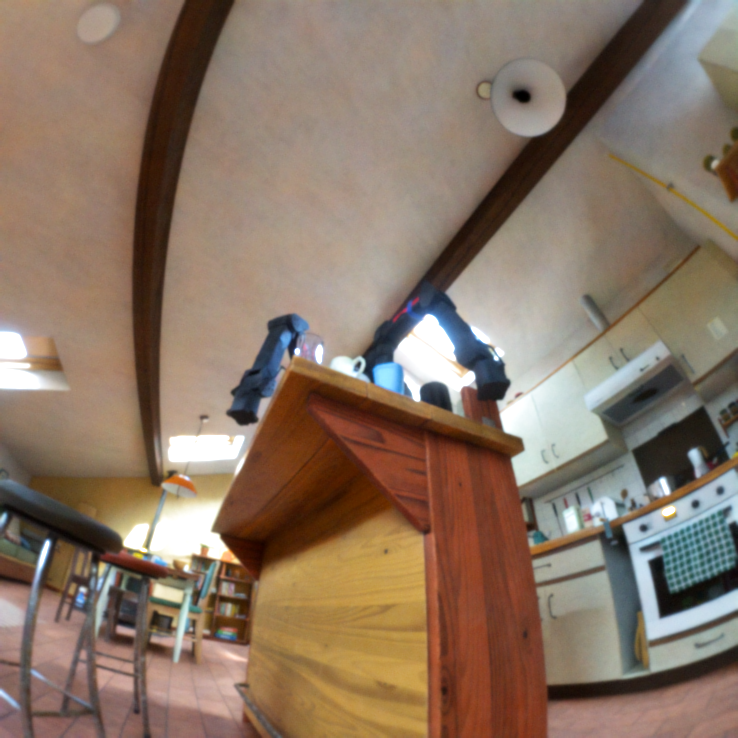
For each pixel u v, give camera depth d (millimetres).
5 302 1536
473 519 538
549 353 2764
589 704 853
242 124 1371
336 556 760
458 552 482
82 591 2654
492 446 672
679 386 1569
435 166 1884
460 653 373
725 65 426
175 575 2135
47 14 409
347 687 494
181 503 4625
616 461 1863
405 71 1334
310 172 1719
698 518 922
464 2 1017
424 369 3392
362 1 977
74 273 1661
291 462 753
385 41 1177
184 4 707
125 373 2586
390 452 548
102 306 1954
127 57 867
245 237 1952
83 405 2723
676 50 889
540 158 1753
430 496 528
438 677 340
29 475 3427
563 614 1301
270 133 1458
